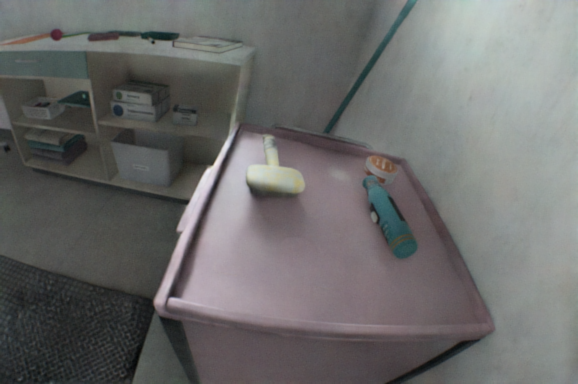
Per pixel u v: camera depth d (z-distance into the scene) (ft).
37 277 2.856
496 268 1.014
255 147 1.649
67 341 2.392
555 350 0.609
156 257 3.791
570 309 0.605
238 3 3.552
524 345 0.745
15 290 2.579
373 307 0.897
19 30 3.465
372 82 3.229
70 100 3.730
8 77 3.031
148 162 4.270
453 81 1.551
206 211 1.120
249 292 0.859
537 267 0.794
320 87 4.402
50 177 4.497
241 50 3.525
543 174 0.836
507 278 0.935
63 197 4.192
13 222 3.403
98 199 4.401
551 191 0.788
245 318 0.723
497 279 0.991
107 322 2.765
